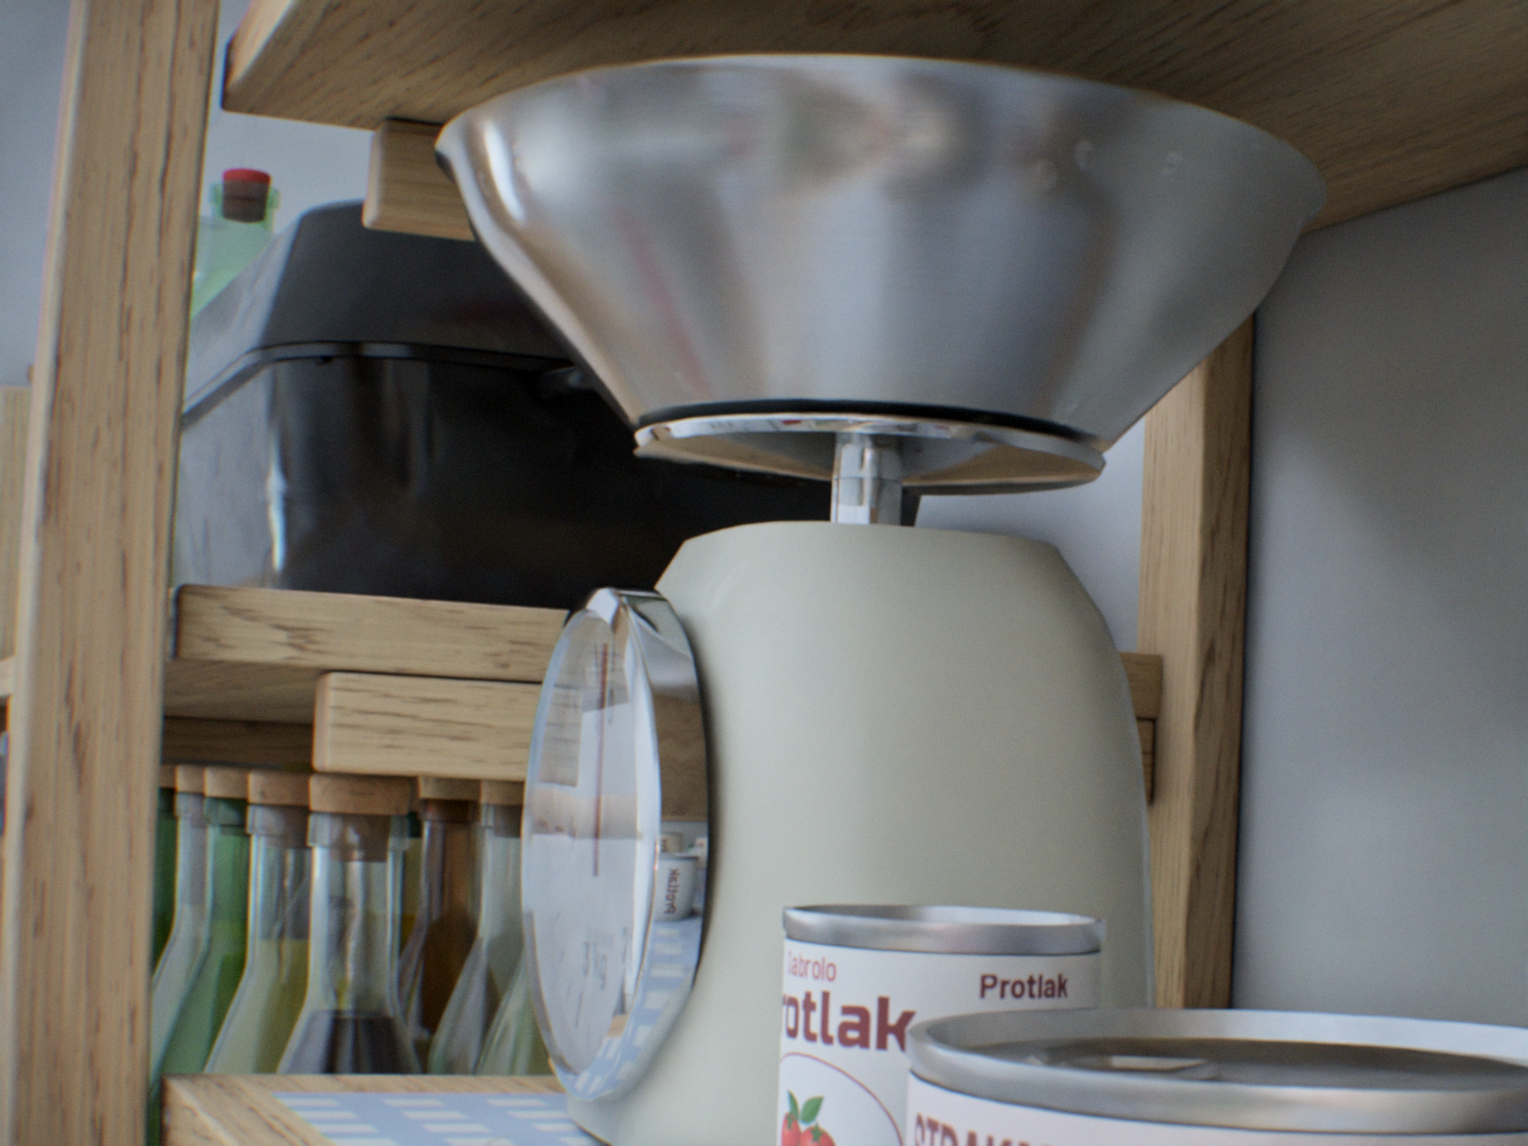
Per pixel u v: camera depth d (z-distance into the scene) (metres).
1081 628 0.554
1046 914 0.429
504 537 0.791
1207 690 0.809
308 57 0.628
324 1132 0.576
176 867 1.696
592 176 0.525
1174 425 0.828
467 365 0.778
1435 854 0.719
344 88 0.657
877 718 0.520
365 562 0.778
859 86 0.501
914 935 0.384
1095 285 0.539
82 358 0.645
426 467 0.777
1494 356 0.707
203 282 1.716
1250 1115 0.262
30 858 0.635
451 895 1.729
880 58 0.497
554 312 0.572
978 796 0.524
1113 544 0.903
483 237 0.577
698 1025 0.522
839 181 0.508
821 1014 0.391
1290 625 0.795
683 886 0.518
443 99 0.668
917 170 0.508
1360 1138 0.261
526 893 0.617
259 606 0.687
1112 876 0.539
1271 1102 0.262
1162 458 0.834
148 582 0.652
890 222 0.514
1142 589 0.841
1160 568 0.831
